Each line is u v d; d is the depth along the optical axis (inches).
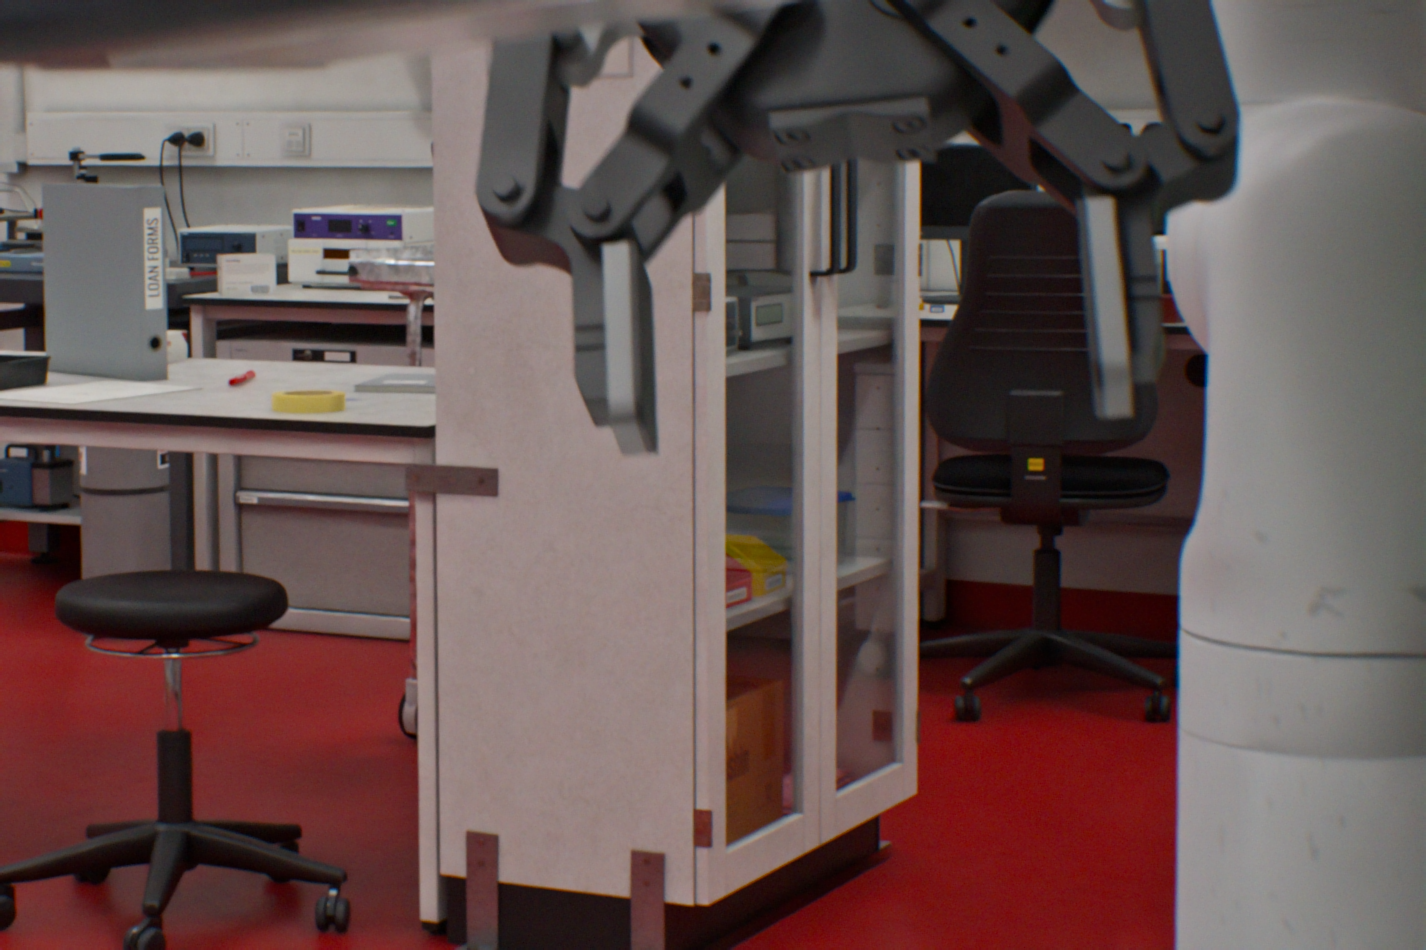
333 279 301.65
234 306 292.81
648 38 27.03
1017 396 247.77
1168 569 284.85
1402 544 38.08
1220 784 39.24
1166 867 205.75
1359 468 37.99
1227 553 38.60
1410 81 40.53
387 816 221.96
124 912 197.39
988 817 219.85
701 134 25.99
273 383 213.01
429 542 188.69
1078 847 211.22
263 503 294.53
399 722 245.68
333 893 192.55
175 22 12.61
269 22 12.51
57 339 222.06
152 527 291.38
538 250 26.26
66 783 233.27
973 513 289.64
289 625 294.76
